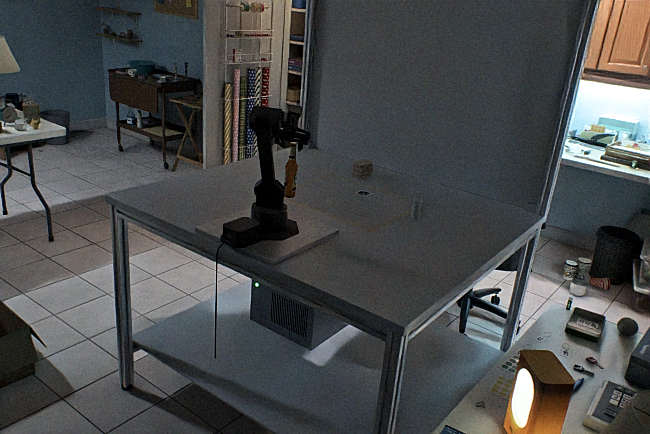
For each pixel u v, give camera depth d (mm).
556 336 1904
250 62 4477
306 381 2385
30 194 4604
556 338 1893
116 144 6032
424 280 1830
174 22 5530
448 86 2599
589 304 3690
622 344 1894
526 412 1443
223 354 2507
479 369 2560
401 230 2188
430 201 2511
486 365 2591
